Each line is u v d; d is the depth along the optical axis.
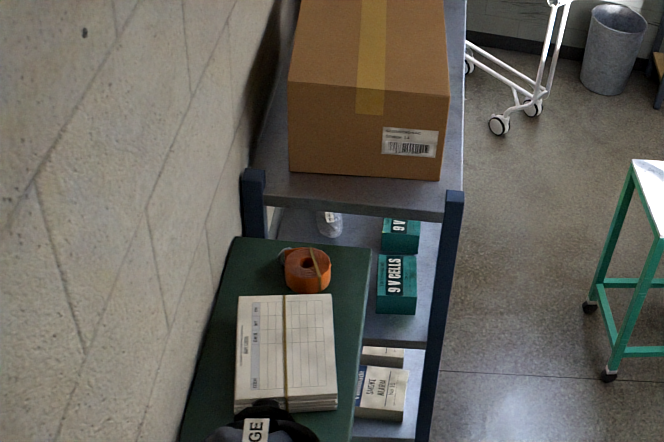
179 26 0.961
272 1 1.558
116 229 0.813
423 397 1.927
